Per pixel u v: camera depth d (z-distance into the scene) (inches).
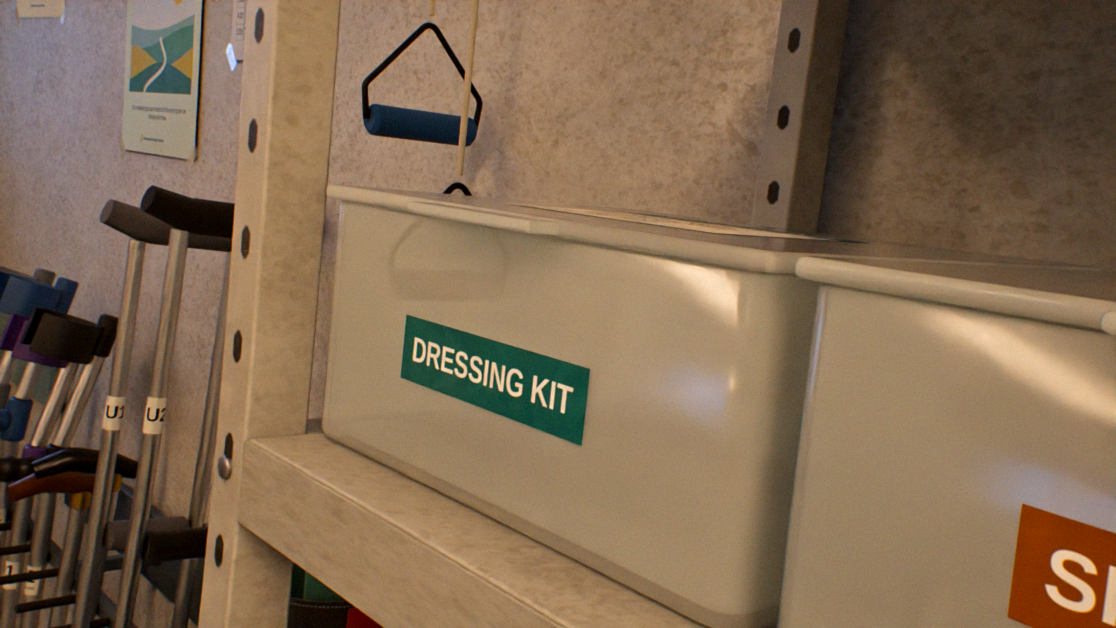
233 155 61.49
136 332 72.38
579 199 39.11
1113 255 25.24
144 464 49.52
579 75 39.20
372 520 17.45
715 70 34.27
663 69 36.00
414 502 18.15
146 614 69.80
